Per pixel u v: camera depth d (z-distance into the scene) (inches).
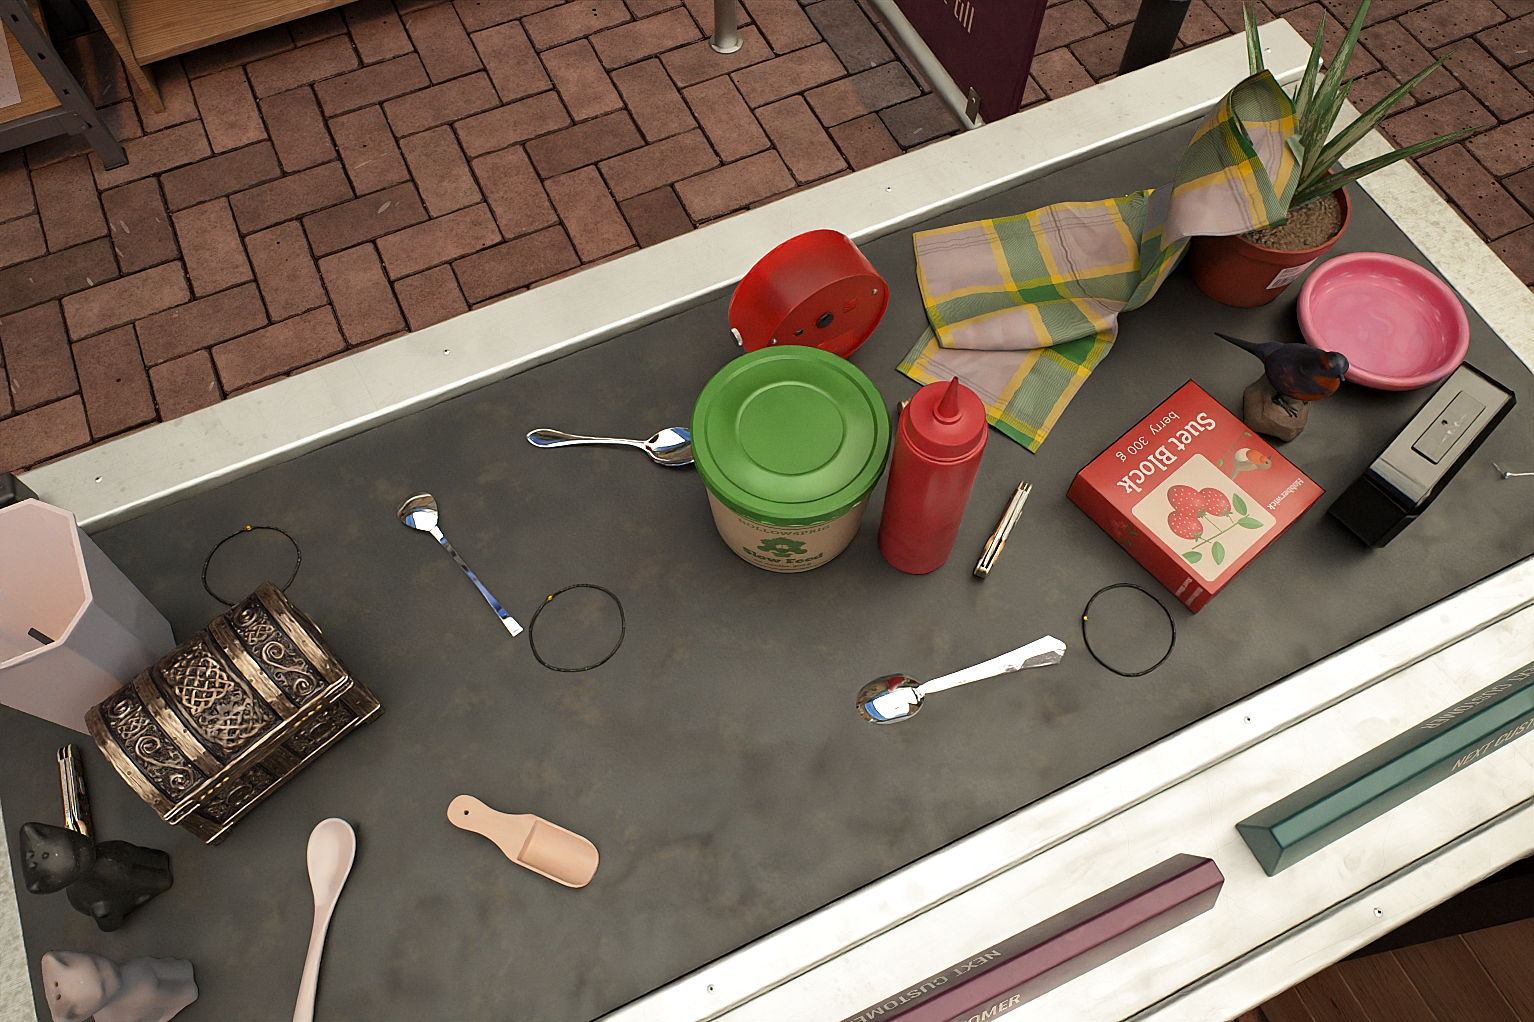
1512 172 83.22
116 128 85.00
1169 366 34.94
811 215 37.00
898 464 27.62
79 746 29.65
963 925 27.90
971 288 35.93
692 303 35.80
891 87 86.93
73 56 88.39
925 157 38.12
